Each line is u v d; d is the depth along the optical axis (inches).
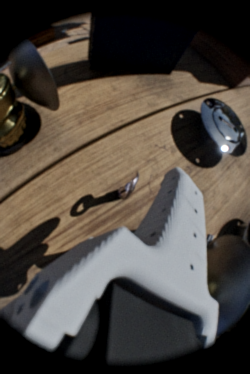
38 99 4.47
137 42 5.64
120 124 7.17
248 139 8.90
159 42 5.58
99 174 6.62
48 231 5.90
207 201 7.35
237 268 3.19
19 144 5.80
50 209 6.05
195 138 7.78
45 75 3.38
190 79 8.69
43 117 6.54
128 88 7.57
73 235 6.07
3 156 5.93
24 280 5.28
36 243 5.72
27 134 5.93
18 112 4.79
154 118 7.51
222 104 7.08
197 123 8.00
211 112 6.66
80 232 6.14
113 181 6.68
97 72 7.45
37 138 6.36
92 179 6.54
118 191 6.09
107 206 6.48
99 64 7.13
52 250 5.81
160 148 7.29
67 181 6.35
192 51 9.83
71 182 6.37
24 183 6.19
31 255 5.58
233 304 2.51
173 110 7.83
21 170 6.03
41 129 6.44
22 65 3.00
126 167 6.86
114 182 6.68
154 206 2.08
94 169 6.61
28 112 6.43
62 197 6.22
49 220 5.98
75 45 7.66
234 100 9.44
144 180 6.91
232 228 7.45
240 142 6.79
